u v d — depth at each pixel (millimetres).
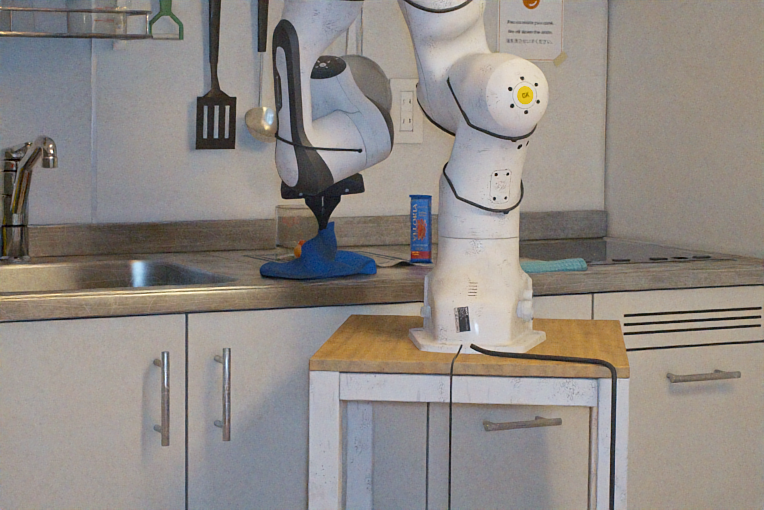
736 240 3380
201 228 3360
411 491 2946
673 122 3540
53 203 3251
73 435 2691
